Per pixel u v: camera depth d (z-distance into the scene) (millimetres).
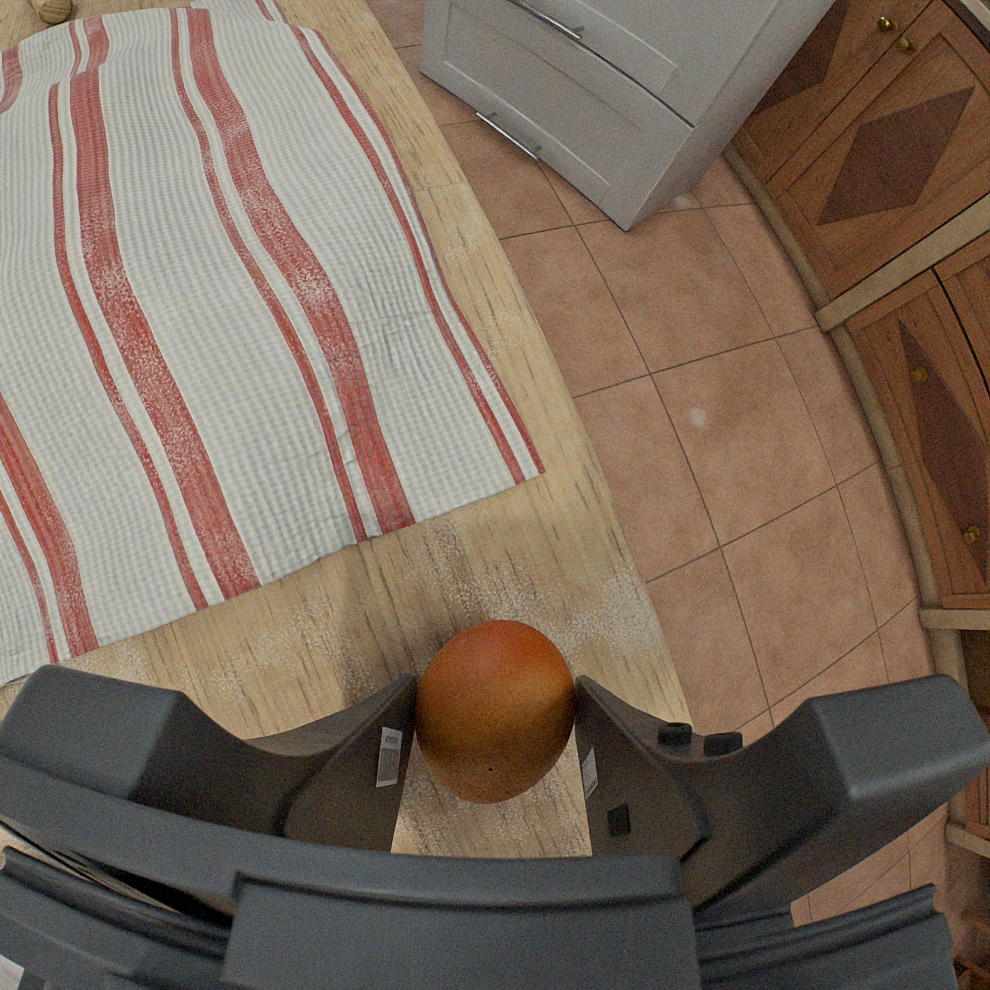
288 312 144
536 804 159
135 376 138
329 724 93
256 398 140
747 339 1170
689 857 57
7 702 140
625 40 736
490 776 122
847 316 1104
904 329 950
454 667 130
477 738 120
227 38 168
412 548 168
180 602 132
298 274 146
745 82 736
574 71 881
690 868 56
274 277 144
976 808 917
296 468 148
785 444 1137
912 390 987
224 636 156
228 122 163
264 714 154
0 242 122
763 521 1097
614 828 90
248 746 51
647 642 172
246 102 166
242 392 139
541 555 172
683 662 1025
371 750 97
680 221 1207
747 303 1189
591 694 121
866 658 1081
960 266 738
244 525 140
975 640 985
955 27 469
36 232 120
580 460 179
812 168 1001
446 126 1174
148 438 138
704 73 685
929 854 1016
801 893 52
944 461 949
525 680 125
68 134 132
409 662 162
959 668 1025
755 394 1146
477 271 186
